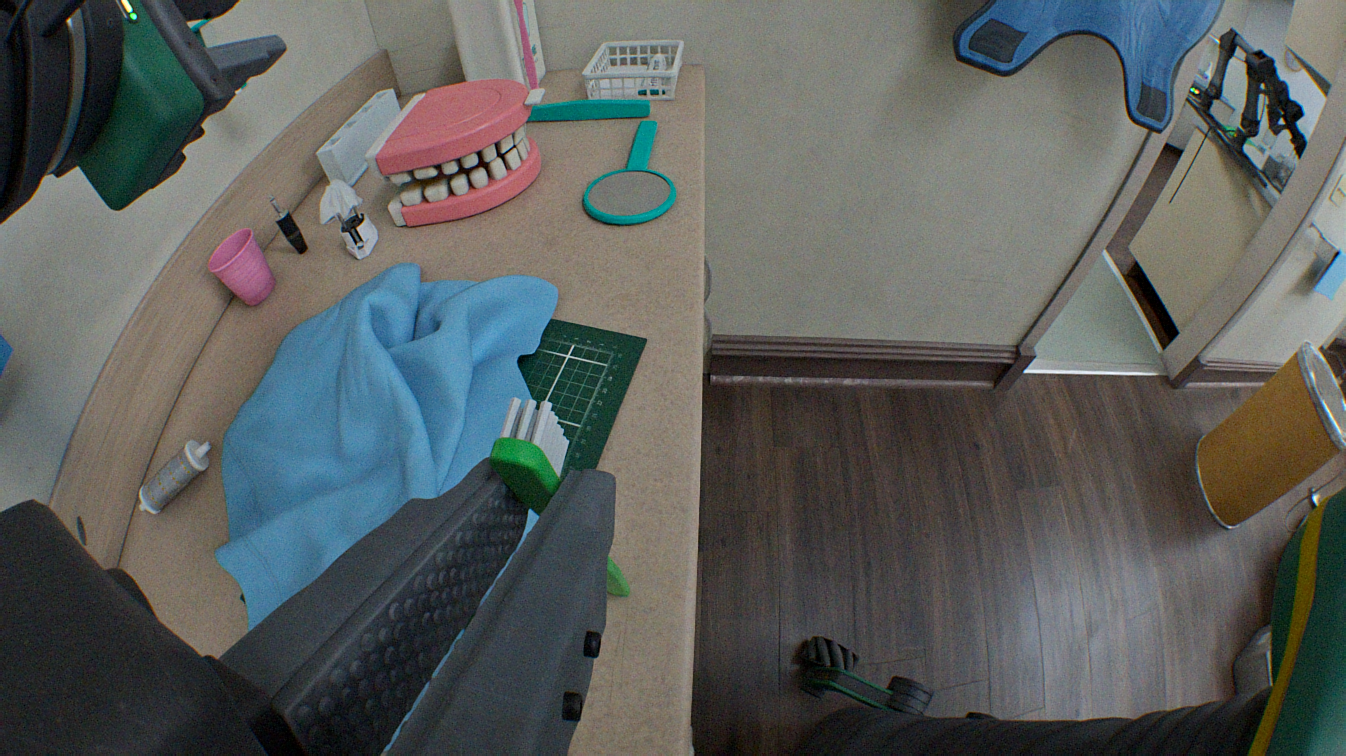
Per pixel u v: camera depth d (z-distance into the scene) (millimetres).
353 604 55
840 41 628
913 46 611
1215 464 955
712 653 954
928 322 1158
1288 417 618
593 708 212
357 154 530
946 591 992
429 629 71
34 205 125
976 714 616
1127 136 624
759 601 1021
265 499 270
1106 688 739
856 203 888
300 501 270
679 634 236
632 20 627
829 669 771
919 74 650
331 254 440
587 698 215
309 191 529
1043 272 968
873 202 881
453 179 425
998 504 1110
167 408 315
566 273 398
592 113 560
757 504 1163
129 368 263
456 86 459
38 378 152
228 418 318
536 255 414
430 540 78
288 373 326
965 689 838
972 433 1244
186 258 333
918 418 1284
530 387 329
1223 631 688
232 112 369
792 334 1234
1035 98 630
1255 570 757
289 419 309
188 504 266
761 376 1362
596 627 84
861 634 955
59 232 164
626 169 475
